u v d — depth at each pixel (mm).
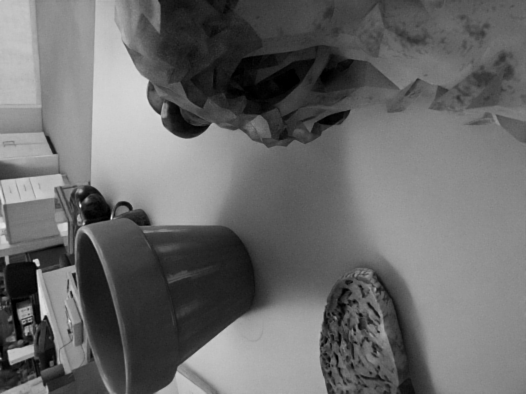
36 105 5257
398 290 209
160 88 116
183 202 412
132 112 494
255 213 307
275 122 142
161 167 446
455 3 102
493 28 100
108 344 323
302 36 117
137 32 100
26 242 4324
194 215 396
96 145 660
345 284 219
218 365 406
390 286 213
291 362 299
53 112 4691
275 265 296
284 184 273
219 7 105
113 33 507
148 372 236
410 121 188
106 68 552
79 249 310
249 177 306
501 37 99
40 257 4394
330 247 246
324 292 257
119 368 307
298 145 255
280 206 280
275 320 308
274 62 131
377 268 218
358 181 220
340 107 148
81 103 3518
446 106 107
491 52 101
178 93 112
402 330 211
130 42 103
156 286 241
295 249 274
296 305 283
